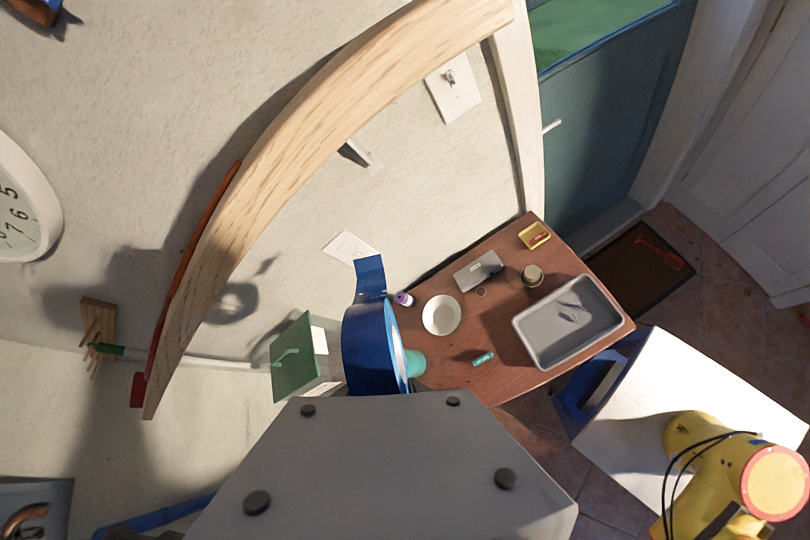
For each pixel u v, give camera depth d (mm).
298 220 333
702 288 676
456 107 264
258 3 109
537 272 404
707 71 301
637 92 456
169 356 113
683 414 264
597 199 942
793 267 326
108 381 332
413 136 289
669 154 624
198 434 475
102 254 197
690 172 644
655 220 900
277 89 180
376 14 151
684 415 260
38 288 152
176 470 363
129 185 166
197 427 485
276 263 386
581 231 1134
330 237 390
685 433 235
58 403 203
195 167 199
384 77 50
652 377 335
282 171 62
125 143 135
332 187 311
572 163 669
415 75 52
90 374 297
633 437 312
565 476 748
